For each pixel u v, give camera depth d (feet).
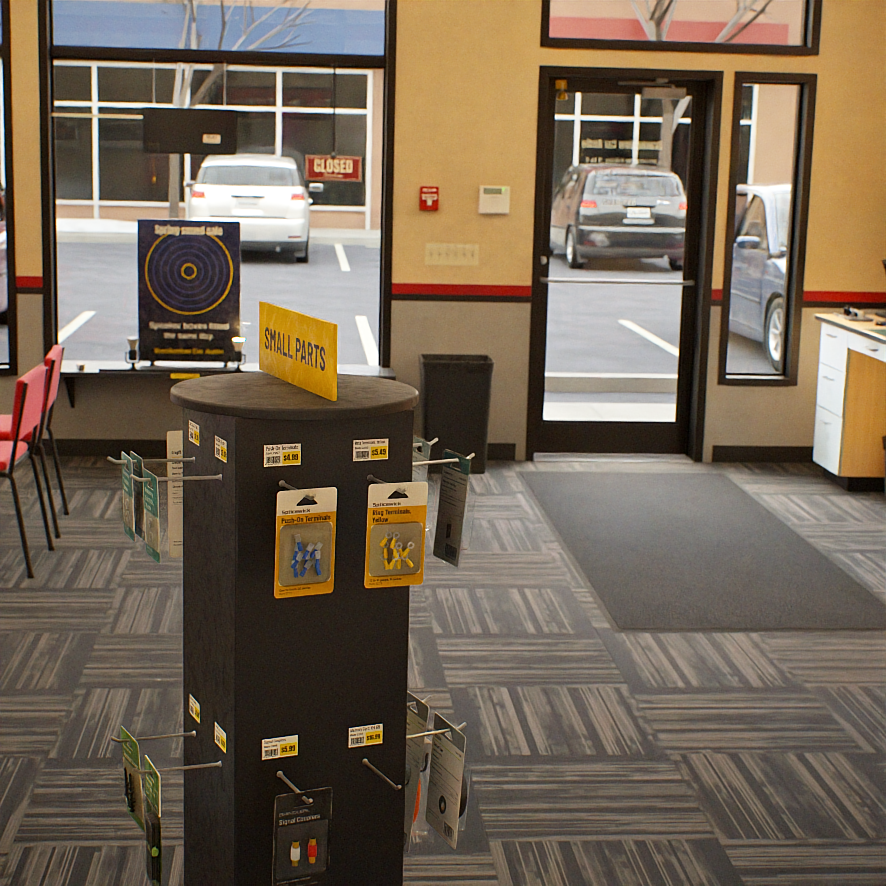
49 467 29.060
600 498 27.640
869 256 30.670
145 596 21.178
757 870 13.637
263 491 7.008
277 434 6.989
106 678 17.977
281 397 7.098
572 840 14.127
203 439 7.349
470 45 29.355
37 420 22.770
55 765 15.486
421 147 29.612
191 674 7.735
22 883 13.053
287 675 7.207
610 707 17.477
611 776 15.576
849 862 13.836
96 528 24.713
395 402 7.131
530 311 30.302
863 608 21.438
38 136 29.019
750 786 15.422
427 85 29.420
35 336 29.653
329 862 7.460
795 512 27.044
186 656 7.798
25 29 28.670
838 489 28.959
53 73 29.126
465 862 13.642
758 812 14.825
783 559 23.875
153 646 19.135
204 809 7.656
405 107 29.459
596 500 27.477
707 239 30.315
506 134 29.696
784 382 30.937
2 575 21.990
